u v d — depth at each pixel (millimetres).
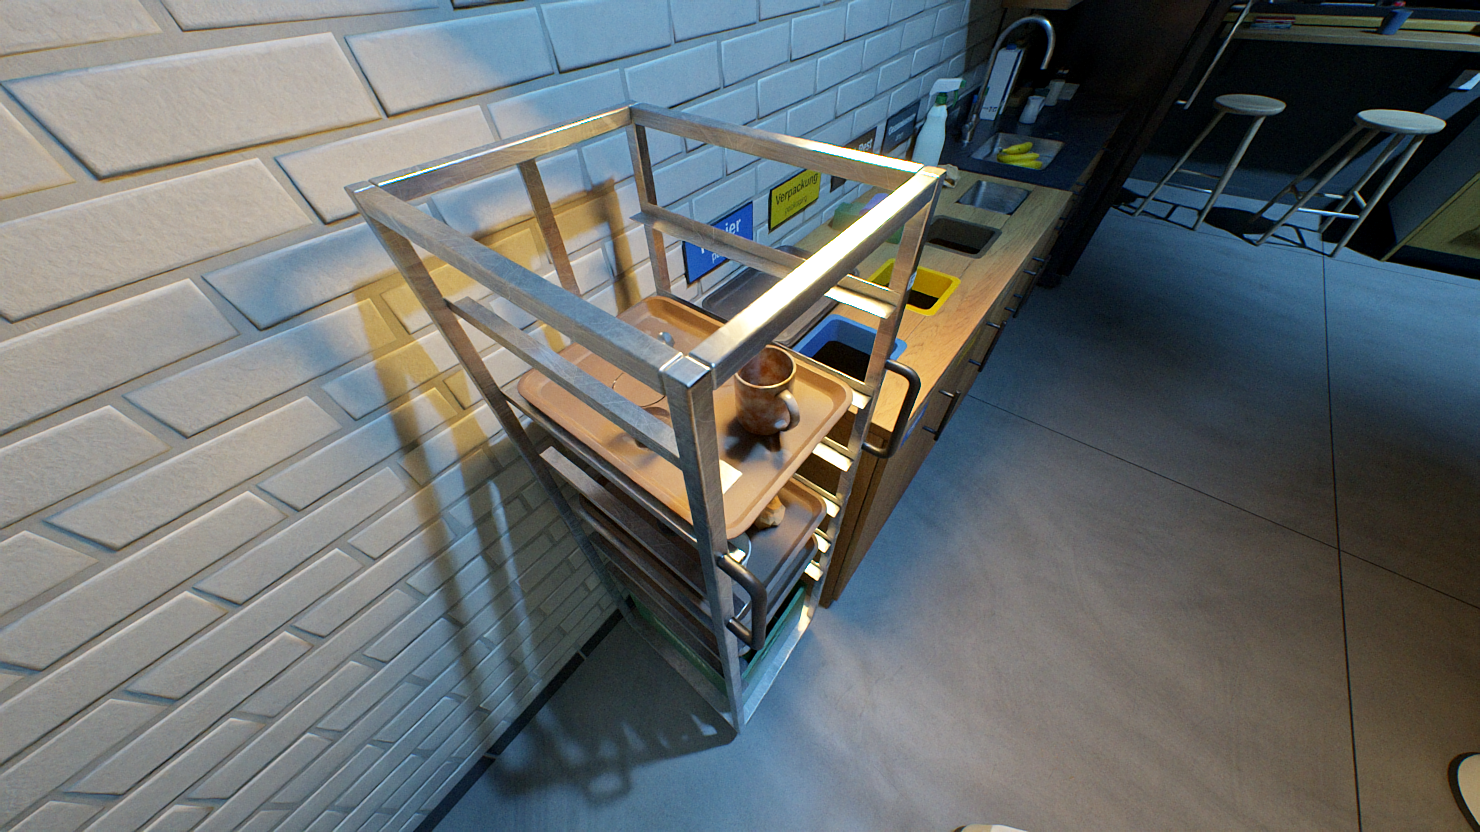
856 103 1230
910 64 1376
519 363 756
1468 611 1488
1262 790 1207
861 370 1183
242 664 636
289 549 614
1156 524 1701
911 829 1162
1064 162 1613
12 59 335
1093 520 1716
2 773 501
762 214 1115
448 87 526
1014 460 1907
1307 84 2993
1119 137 2167
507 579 974
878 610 1512
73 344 408
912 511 1756
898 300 533
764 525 841
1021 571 1591
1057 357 2329
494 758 1268
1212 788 1210
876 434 847
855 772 1236
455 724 1063
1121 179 2245
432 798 1121
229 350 485
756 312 294
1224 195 3464
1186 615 1489
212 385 485
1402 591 1531
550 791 1229
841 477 824
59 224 377
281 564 614
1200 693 1348
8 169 351
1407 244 2714
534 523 963
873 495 971
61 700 509
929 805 1191
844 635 1462
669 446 405
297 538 615
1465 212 2540
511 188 624
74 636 493
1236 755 1254
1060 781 1220
